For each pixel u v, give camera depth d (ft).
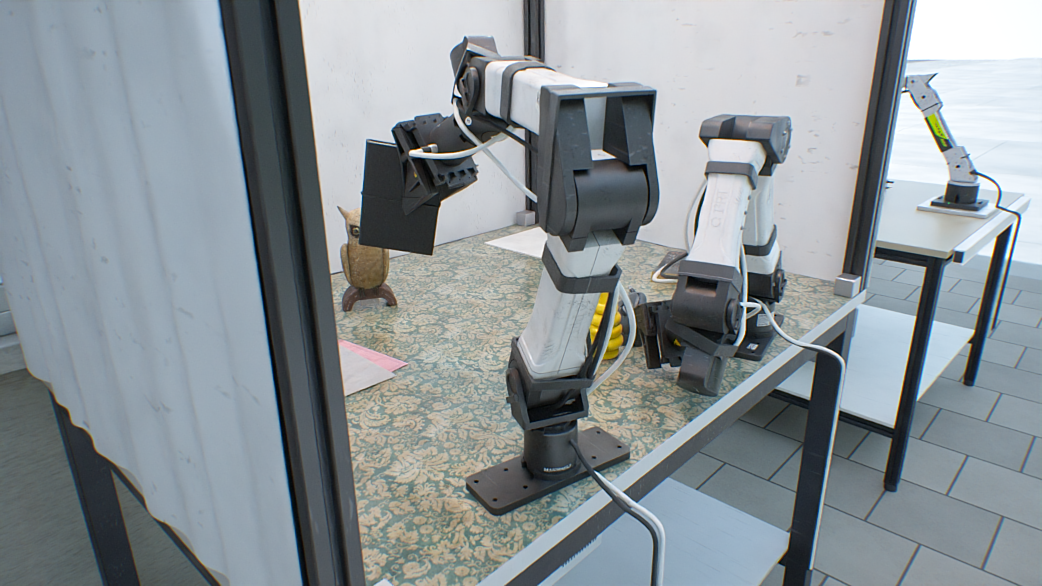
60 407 3.618
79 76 1.787
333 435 1.551
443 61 5.286
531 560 2.274
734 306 2.766
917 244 6.365
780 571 6.061
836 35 4.270
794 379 7.864
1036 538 6.417
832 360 4.610
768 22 4.535
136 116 1.557
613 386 3.274
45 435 4.083
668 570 5.014
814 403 4.780
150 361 2.012
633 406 3.091
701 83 4.979
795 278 4.732
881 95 4.077
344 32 4.613
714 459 7.704
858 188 4.273
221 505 1.883
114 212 1.878
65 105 1.916
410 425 2.963
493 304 4.340
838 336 4.539
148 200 1.703
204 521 2.093
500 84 2.316
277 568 1.688
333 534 1.655
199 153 1.369
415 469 2.653
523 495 2.435
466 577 2.109
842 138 4.387
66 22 1.745
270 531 1.655
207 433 1.807
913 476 7.353
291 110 1.304
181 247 1.609
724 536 5.351
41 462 4.100
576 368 2.417
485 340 3.810
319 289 1.437
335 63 4.621
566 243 1.938
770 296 3.556
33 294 2.987
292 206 1.381
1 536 4.032
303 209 1.370
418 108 5.199
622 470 2.627
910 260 6.403
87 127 1.867
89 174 1.955
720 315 2.744
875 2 4.070
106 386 2.554
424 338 3.848
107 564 4.032
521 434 2.881
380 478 2.601
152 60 1.452
